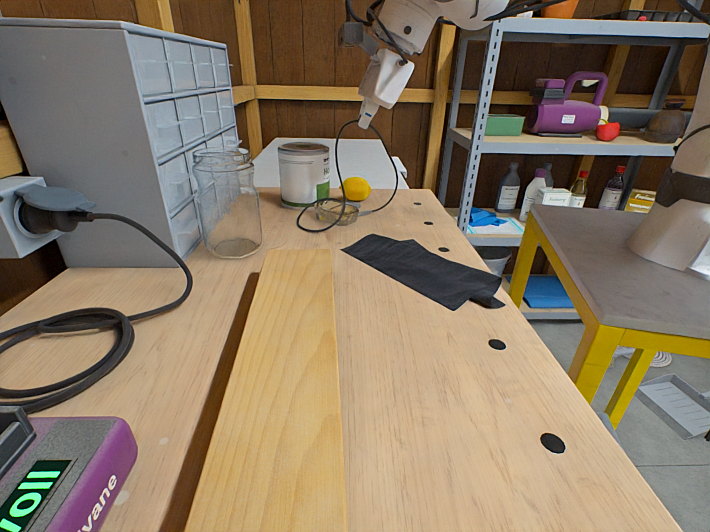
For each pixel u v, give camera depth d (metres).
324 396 0.281
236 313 0.438
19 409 0.218
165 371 0.352
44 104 0.426
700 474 1.201
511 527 0.238
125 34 0.397
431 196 0.872
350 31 0.546
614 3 1.607
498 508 0.248
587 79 1.510
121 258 0.522
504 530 0.236
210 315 0.434
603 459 0.282
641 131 1.812
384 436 0.295
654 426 1.363
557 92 1.484
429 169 1.874
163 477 0.262
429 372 0.359
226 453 0.238
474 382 0.349
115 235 0.506
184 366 0.359
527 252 0.894
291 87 1.680
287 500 0.213
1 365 0.355
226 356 0.373
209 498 0.213
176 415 0.308
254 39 1.629
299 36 1.629
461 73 1.666
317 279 0.439
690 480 1.182
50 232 0.453
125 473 0.246
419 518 0.241
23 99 0.423
